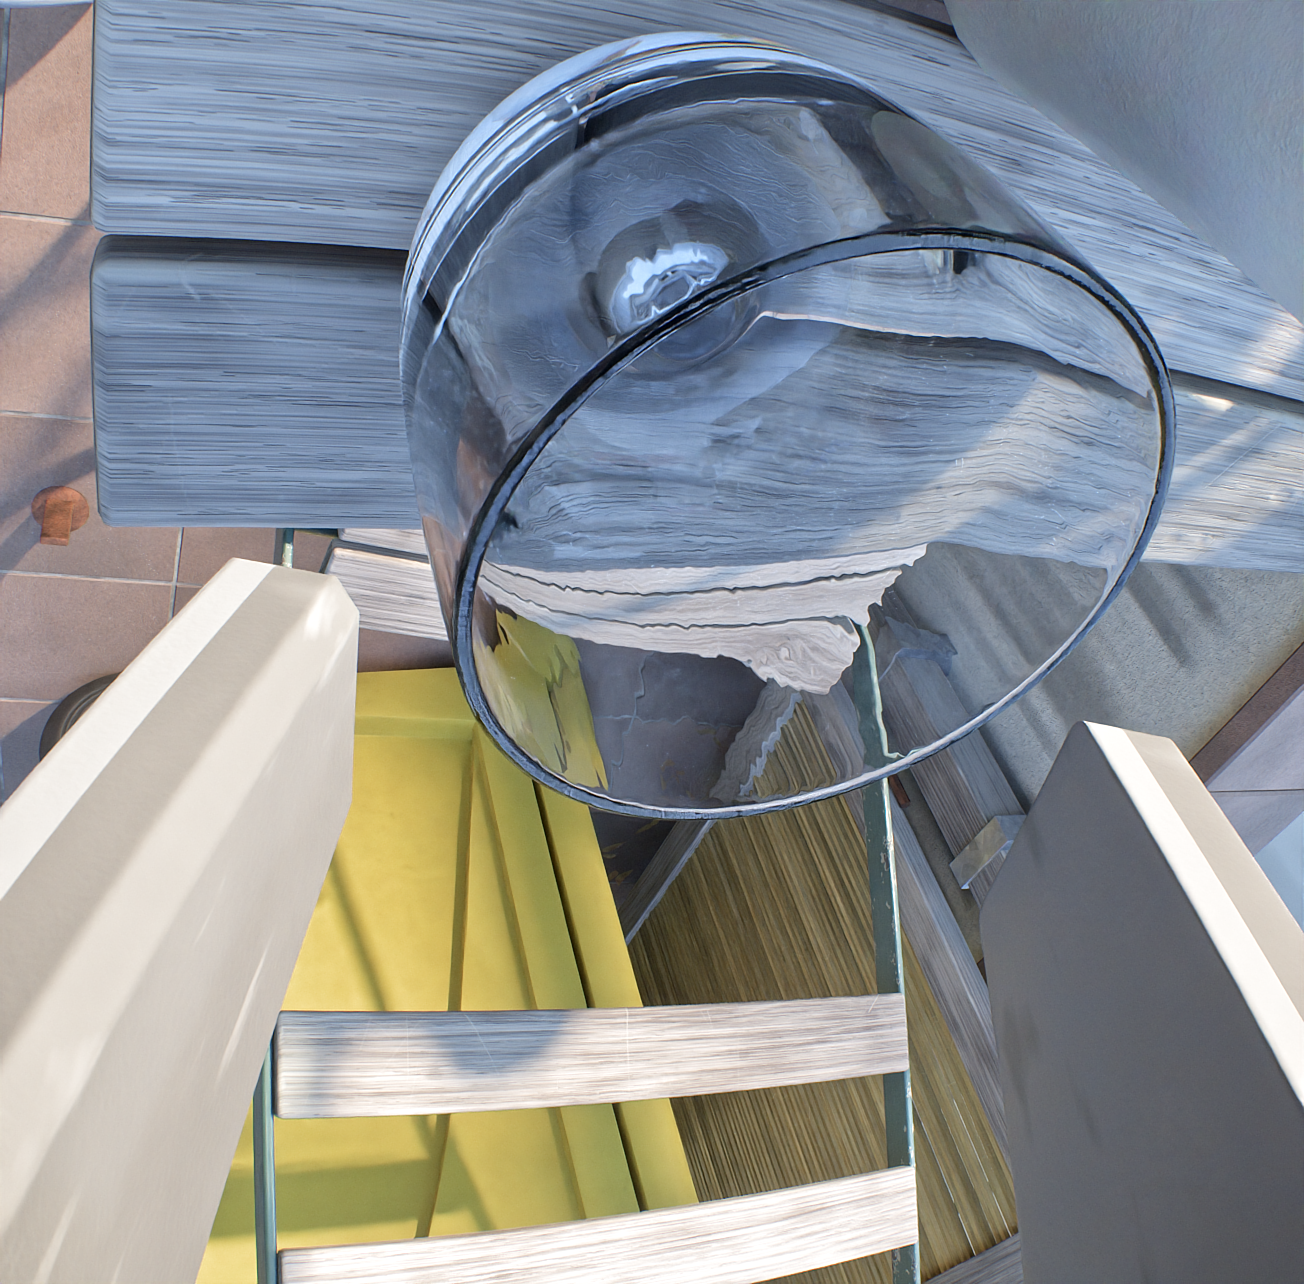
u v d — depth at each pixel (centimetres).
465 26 14.5
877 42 16.2
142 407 17.7
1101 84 12.5
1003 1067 7.3
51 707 118.8
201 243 16.7
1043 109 15.2
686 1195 91.8
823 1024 63.7
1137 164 12.9
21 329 84.9
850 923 116.9
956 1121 99.4
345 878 110.2
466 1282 48.3
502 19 14.5
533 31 14.8
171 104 14.0
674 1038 58.2
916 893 106.2
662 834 176.1
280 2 13.4
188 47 13.5
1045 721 107.9
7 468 94.5
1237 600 87.9
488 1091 51.8
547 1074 53.7
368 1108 48.5
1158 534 28.4
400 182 16.1
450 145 15.9
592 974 105.0
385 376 18.7
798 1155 122.1
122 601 110.8
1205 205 11.8
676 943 151.3
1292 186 9.9
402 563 56.4
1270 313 23.1
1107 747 6.9
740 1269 56.2
